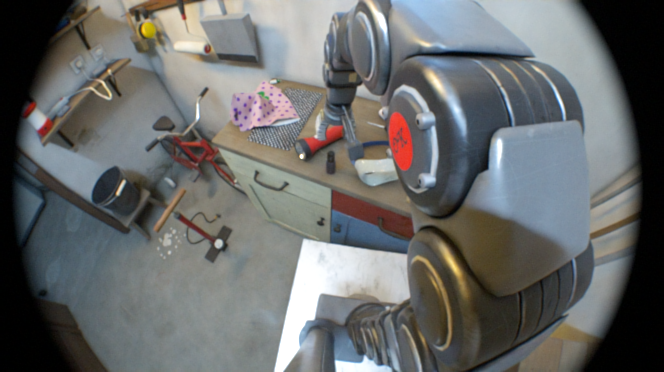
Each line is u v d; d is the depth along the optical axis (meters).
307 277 0.622
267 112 0.747
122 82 0.986
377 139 0.709
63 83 0.613
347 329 0.380
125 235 1.323
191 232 1.361
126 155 1.213
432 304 0.055
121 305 1.046
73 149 0.808
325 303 0.423
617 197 0.439
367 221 0.737
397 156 0.068
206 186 1.555
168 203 1.477
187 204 1.474
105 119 0.968
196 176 1.330
